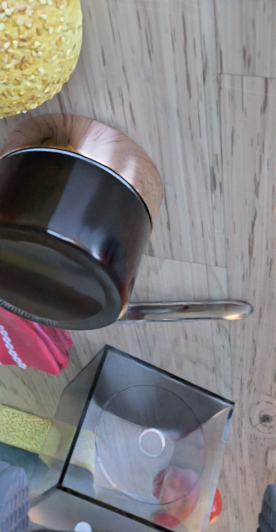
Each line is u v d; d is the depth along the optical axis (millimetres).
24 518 181
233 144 233
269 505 168
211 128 230
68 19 190
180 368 369
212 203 259
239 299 304
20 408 478
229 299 306
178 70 215
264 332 320
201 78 215
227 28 199
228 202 257
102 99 233
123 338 360
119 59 218
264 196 249
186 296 313
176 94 223
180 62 213
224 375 362
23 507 176
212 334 333
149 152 247
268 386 359
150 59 215
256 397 372
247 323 317
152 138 241
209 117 227
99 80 227
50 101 240
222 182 249
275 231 262
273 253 273
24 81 194
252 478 465
